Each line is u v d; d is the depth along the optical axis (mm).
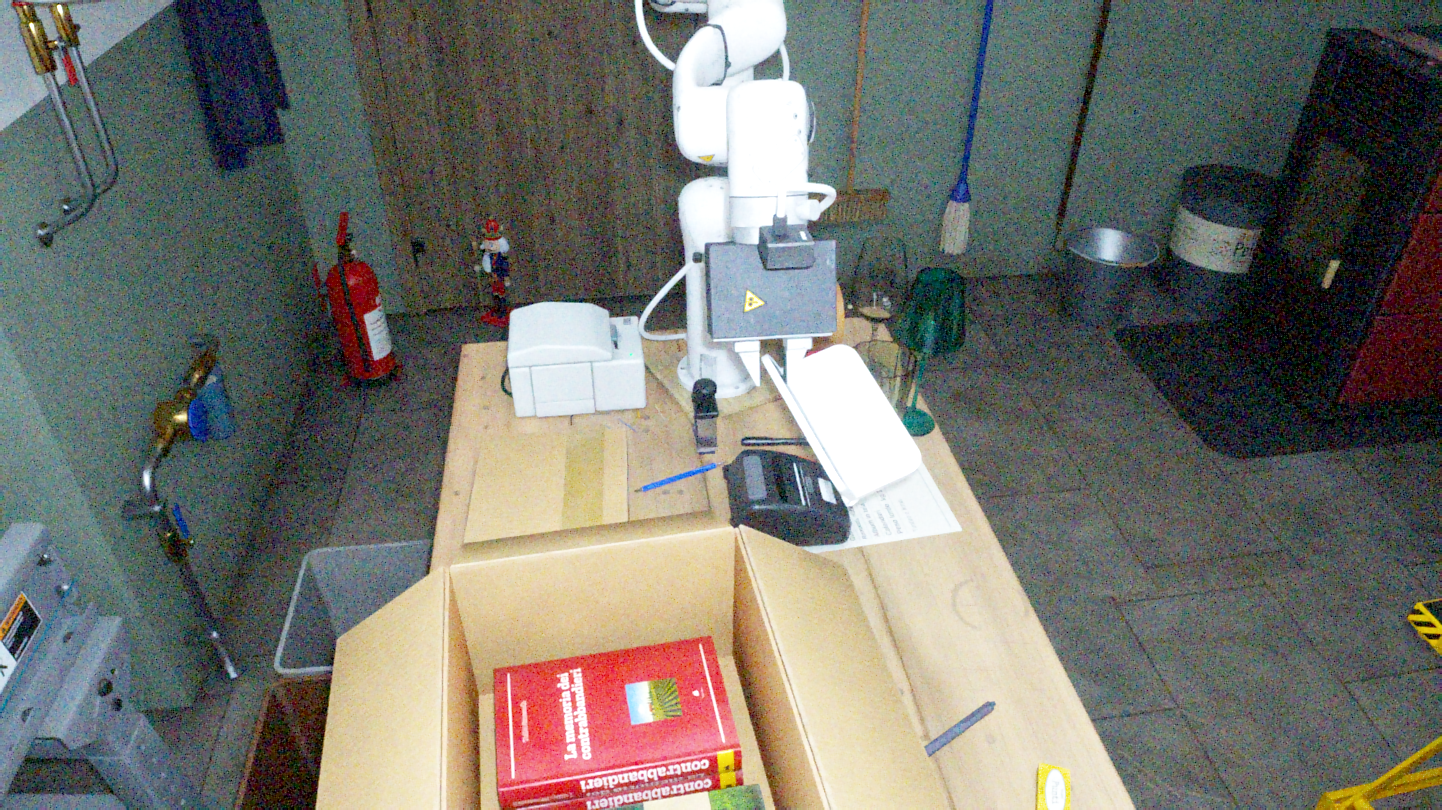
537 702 906
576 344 1330
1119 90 3157
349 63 2779
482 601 916
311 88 2804
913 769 785
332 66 2776
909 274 3471
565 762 853
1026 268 3523
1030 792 909
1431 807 1783
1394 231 2430
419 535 2401
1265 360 2992
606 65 2891
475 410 1405
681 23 2848
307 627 1713
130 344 1836
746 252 903
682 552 933
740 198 888
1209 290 3276
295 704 1559
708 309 934
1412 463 2646
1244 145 3341
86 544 1686
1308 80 3222
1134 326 3236
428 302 3275
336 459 2641
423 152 2969
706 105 931
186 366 2087
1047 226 3430
